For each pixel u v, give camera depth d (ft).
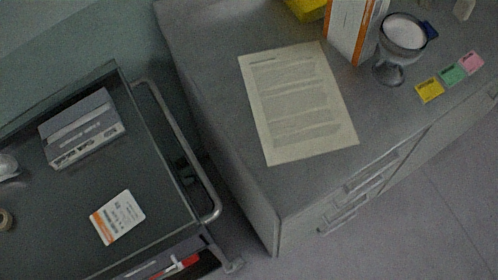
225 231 5.554
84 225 2.789
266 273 5.270
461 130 5.158
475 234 5.263
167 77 4.091
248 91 3.052
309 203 2.664
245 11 3.413
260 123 2.931
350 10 2.694
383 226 5.449
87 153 3.032
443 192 5.595
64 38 2.902
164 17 3.280
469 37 3.219
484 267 5.024
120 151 3.038
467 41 3.199
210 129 3.916
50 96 3.023
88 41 3.086
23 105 3.183
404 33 2.609
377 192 5.038
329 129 2.883
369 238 5.390
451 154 5.851
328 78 3.070
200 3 3.374
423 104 2.937
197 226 2.655
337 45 3.140
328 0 2.849
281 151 2.829
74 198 2.885
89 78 3.445
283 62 3.153
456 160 5.802
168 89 4.269
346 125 2.890
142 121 2.863
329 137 2.856
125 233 2.756
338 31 3.000
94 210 2.838
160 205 2.838
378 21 2.697
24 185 2.948
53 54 2.960
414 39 2.583
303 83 3.060
